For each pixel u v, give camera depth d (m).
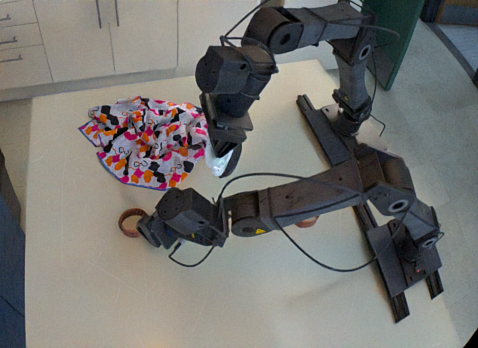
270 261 0.787
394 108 2.137
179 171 0.969
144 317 0.721
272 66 0.622
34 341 0.686
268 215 0.575
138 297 0.755
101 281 0.787
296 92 1.169
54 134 1.113
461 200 1.558
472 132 1.886
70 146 1.076
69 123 1.141
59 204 0.940
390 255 0.707
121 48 2.192
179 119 1.092
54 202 0.945
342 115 0.958
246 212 0.603
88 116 1.157
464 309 1.077
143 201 0.933
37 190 0.974
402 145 1.923
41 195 0.962
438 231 0.591
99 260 0.825
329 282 0.726
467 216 1.467
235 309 0.716
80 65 2.240
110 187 0.969
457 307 1.100
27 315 0.731
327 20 0.600
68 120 1.150
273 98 1.158
